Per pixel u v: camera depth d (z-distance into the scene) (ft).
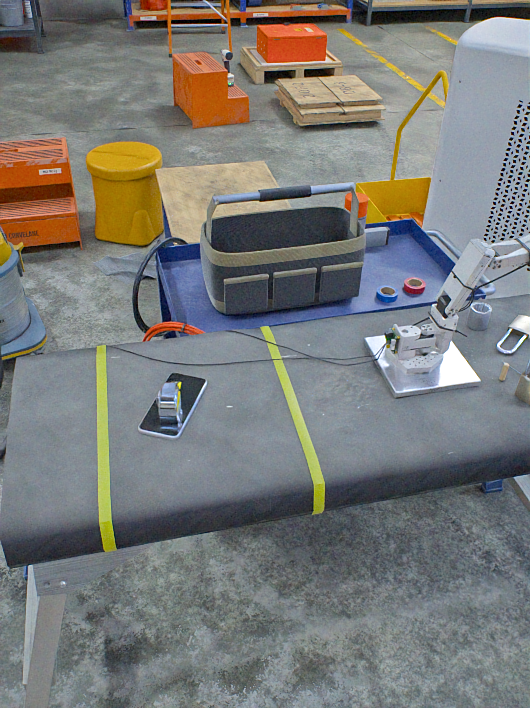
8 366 8.137
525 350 4.476
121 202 10.092
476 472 3.819
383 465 3.669
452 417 3.953
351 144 14.207
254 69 17.384
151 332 5.165
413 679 5.208
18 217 9.852
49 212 9.985
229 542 6.181
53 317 8.971
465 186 7.088
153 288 9.587
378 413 3.975
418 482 3.747
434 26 23.238
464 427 3.889
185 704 5.026
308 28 17.991
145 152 10.252
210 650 5.361
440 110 16.091
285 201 9.124
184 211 8.825
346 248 5.344
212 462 3.632
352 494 3.672
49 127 14.667
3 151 10.209
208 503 3.466
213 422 3.885
